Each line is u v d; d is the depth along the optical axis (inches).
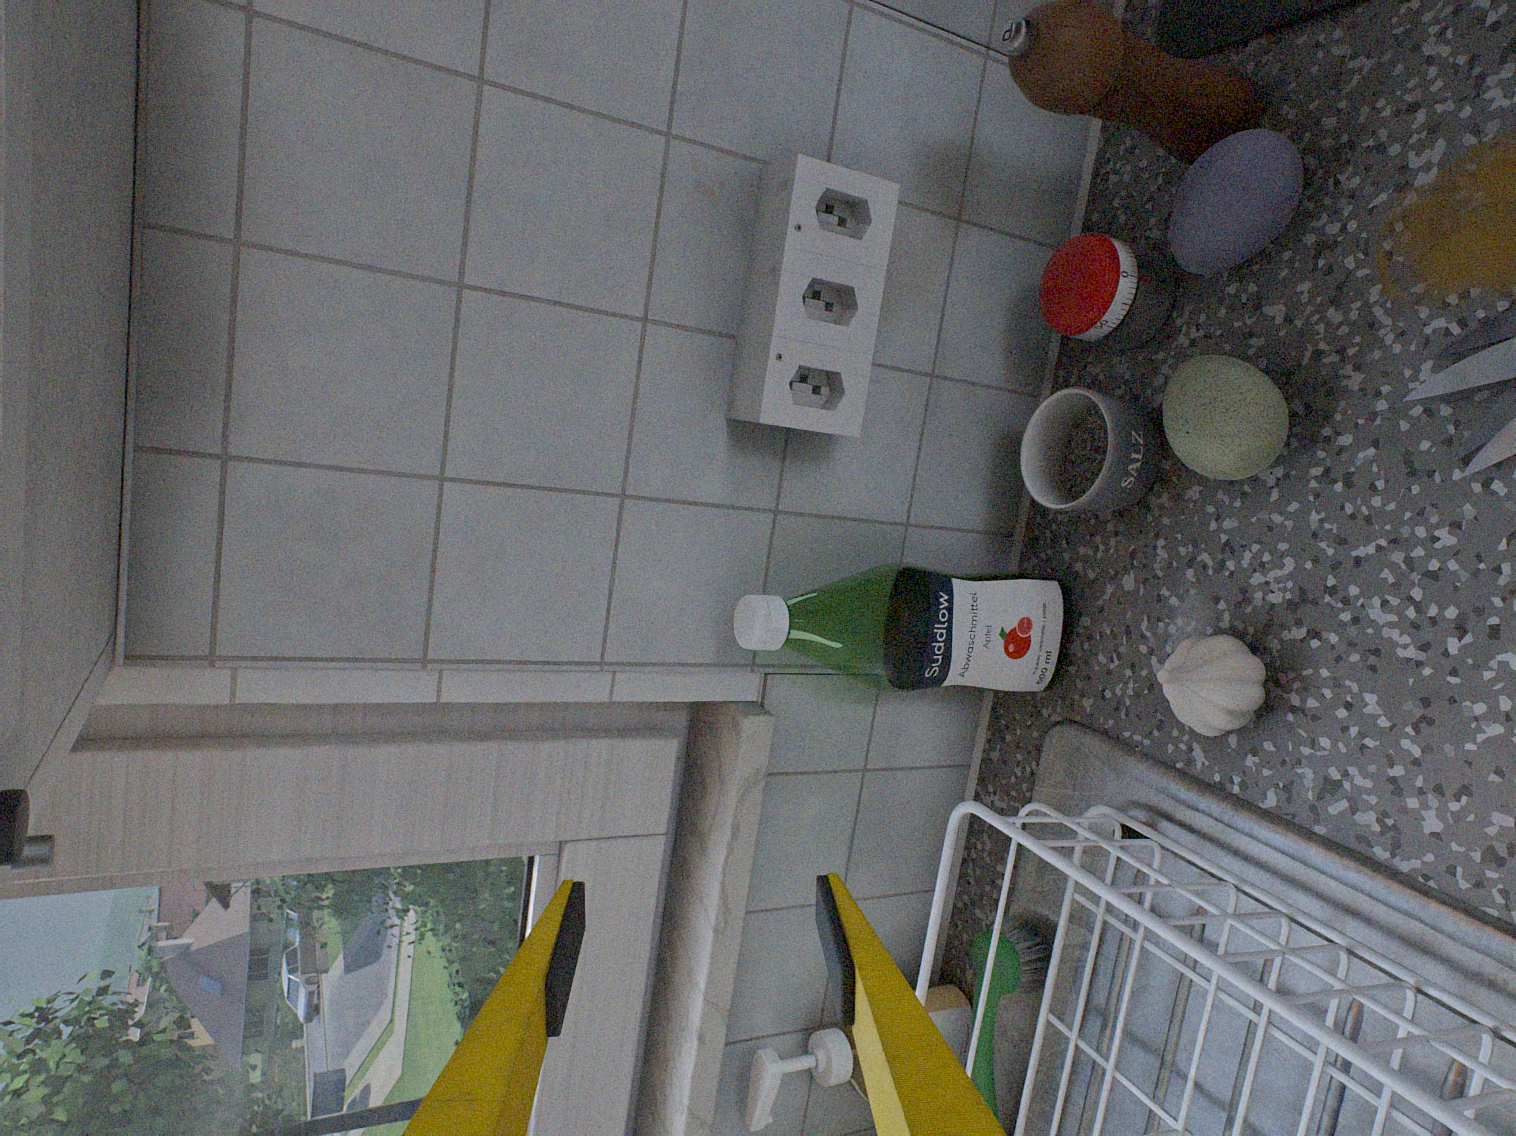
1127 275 22.20
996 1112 25.63
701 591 23.22
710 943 24.48
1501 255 17.03
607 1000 26.05
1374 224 19.02
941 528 26.09
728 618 23.70
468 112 18.77
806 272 20.76
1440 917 17.15
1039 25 18.95
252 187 17.43
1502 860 16.51
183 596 18.28
